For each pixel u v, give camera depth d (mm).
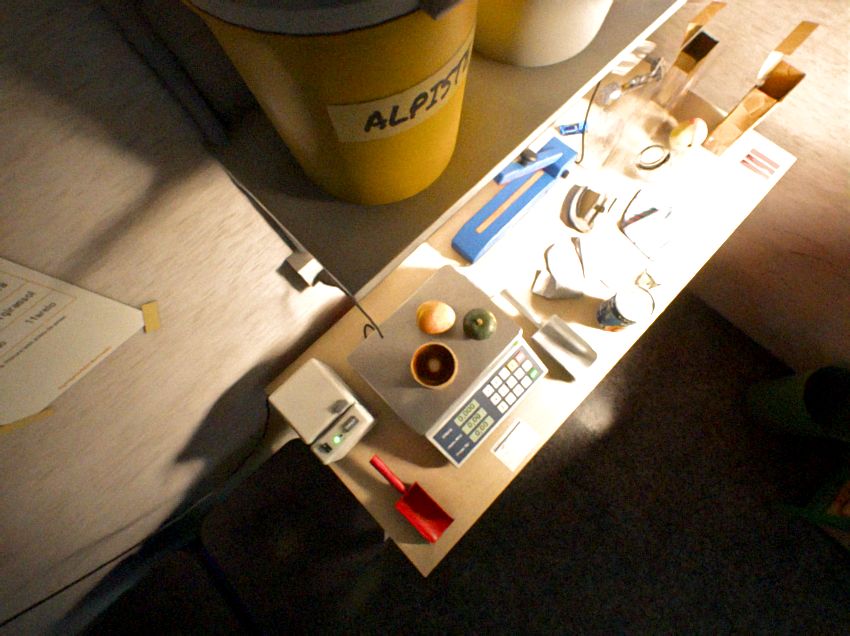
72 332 439
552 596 1510
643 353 1757
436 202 368
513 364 834
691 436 1654
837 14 837
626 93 1069
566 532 1569
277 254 620
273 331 793
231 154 390
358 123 257
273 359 888
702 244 981
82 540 826
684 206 1002
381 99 241
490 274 977
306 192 375
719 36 1015
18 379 430
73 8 262
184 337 596
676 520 1568
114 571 1110
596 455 1645
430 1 188
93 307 436
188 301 546
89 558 918
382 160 302
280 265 647
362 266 352
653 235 971
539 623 1487
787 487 1588
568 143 1076
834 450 1621
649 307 827
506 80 405
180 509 1150
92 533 837
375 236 360
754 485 1594
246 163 387
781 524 1552
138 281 459
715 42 976
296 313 811
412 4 188
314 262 653
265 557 1003
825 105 958
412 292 970
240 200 486
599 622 1481
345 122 256
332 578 987
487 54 410
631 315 824
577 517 1583
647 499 1593
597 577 1522
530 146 1078
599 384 1726
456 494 839
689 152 1056
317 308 868
